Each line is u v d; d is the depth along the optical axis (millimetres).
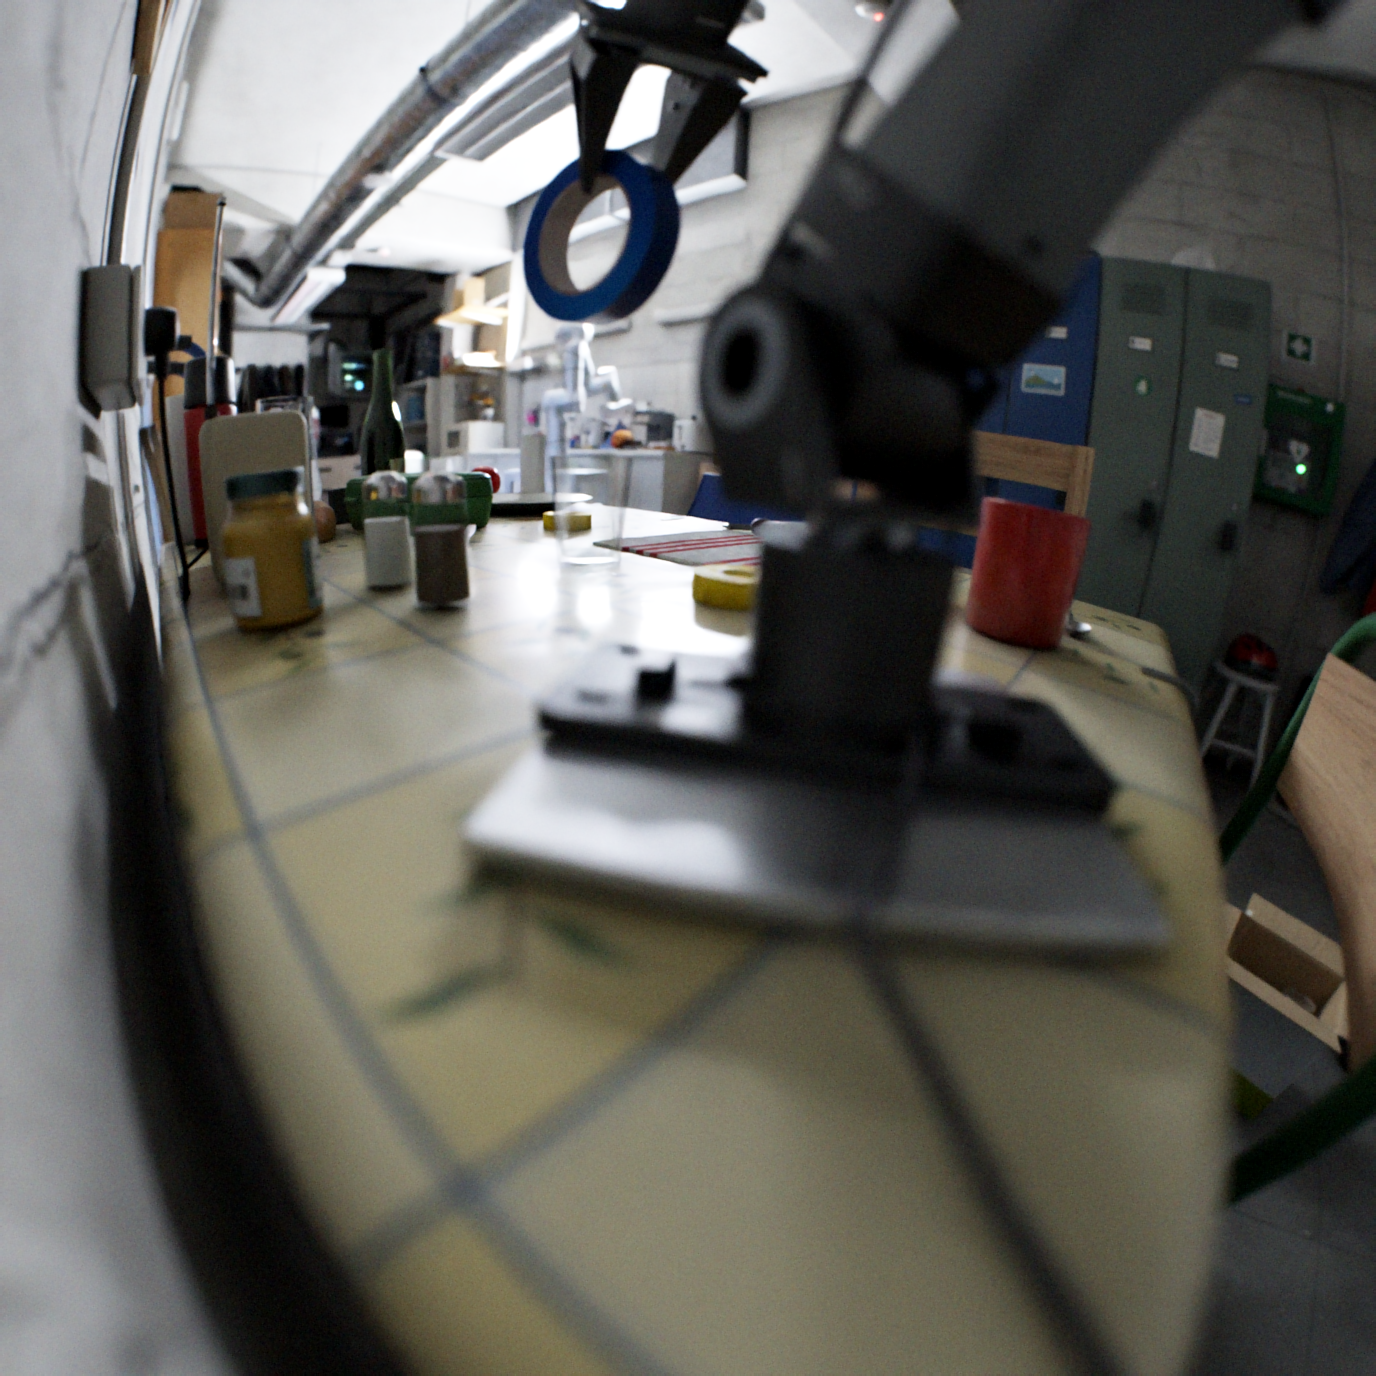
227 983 95
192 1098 109
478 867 137
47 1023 55
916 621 150
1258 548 1529
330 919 114
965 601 478
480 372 4365
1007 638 357
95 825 134
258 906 112
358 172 1629
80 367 200
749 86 1921
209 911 112
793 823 145
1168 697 289
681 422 2996
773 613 165
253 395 346
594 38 176
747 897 121
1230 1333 250
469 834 133
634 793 154
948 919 114
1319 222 859
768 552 163
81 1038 65
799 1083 88
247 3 820
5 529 91
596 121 215
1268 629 1573
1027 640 350
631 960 114
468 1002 99
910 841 139
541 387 4186
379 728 200
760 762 167
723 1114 82
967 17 61
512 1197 66
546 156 2728
